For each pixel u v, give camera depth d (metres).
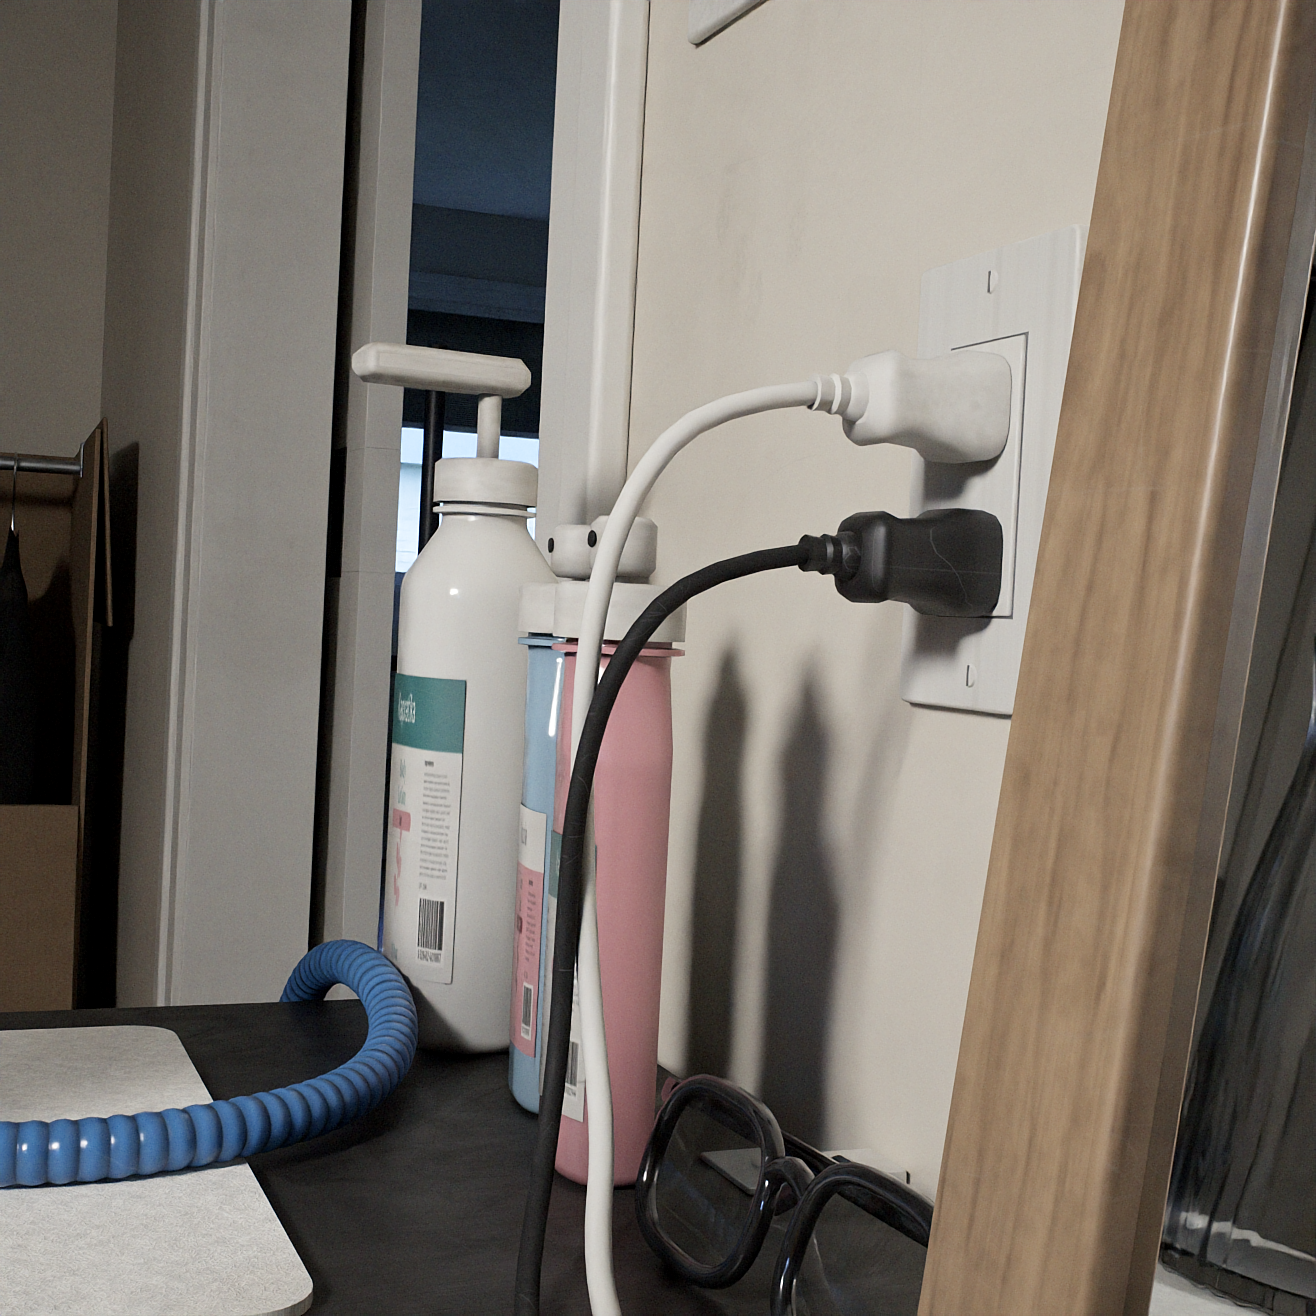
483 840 0.555
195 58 1.755
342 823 1.741
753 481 0.568
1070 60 0.417
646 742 0.435
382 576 1.725
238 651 1.719
